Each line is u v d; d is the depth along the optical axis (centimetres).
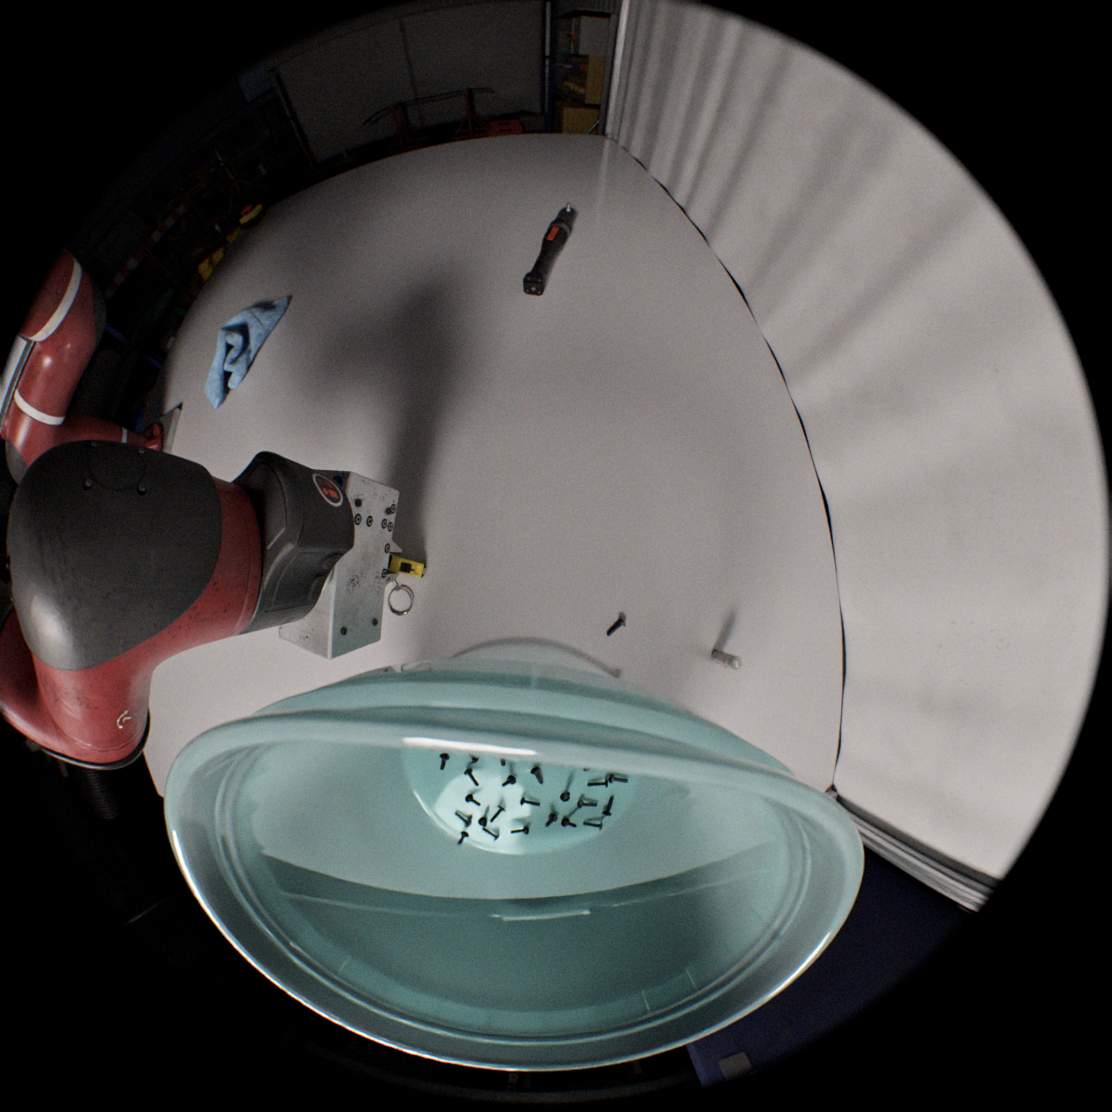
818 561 34.6
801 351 33.4
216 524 9.5
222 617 10.3
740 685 32.5
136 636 5.7
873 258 15.3
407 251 41.8
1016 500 8.0
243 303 41.6
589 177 46.8
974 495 13.2
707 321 39.5
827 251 20.7
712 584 34.1
